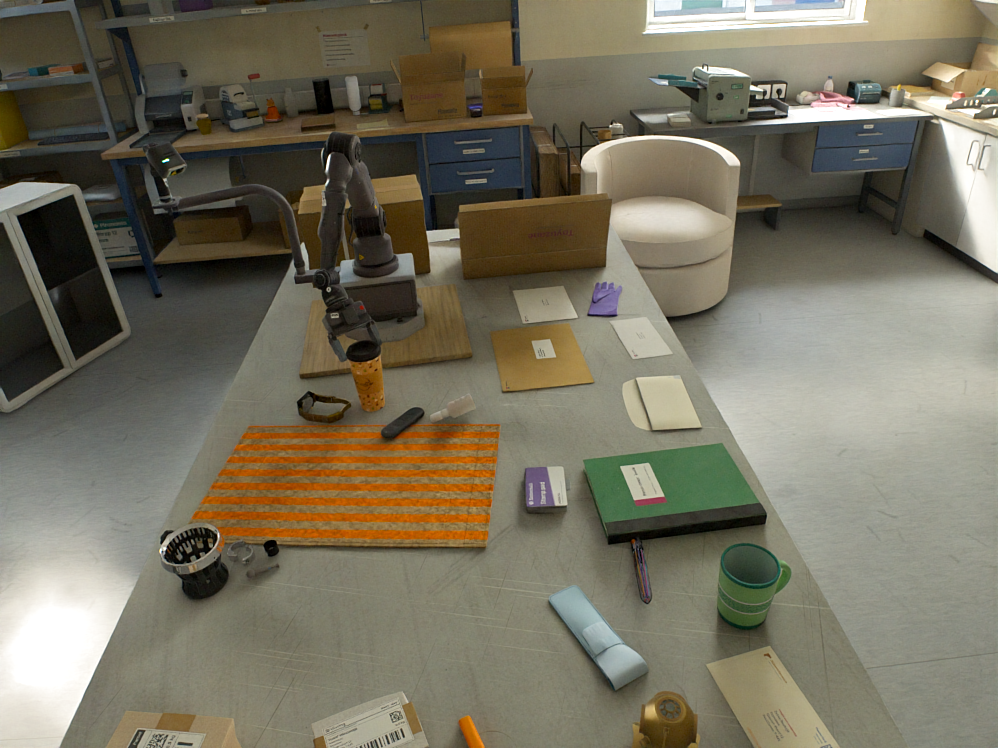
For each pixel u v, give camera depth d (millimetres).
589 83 4480
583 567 1237
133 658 1121
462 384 1776
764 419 2874
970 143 3819
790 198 4957
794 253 4309
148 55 4233
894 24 4383
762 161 4807
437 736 983
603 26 4308
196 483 1499
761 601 1061
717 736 957
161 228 4804
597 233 2266
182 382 3408
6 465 2905
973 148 3799
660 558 1243
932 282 3863
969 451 2618
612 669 1043
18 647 2096
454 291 2216
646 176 3925
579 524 1329
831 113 4197
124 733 912
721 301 3806
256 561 1294
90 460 2903
